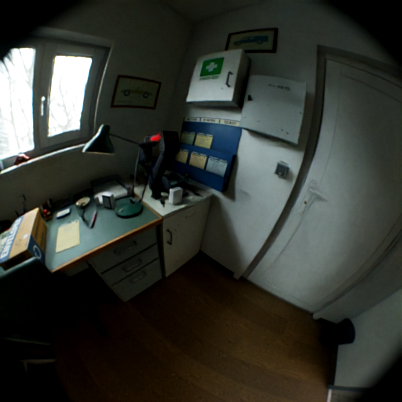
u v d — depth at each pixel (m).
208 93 0.578
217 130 0.798
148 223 0.590
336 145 0.396
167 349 0.491
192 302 0.904
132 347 0.420
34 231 0.188
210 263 1.308
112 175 0.868
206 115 0.801
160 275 0.923
